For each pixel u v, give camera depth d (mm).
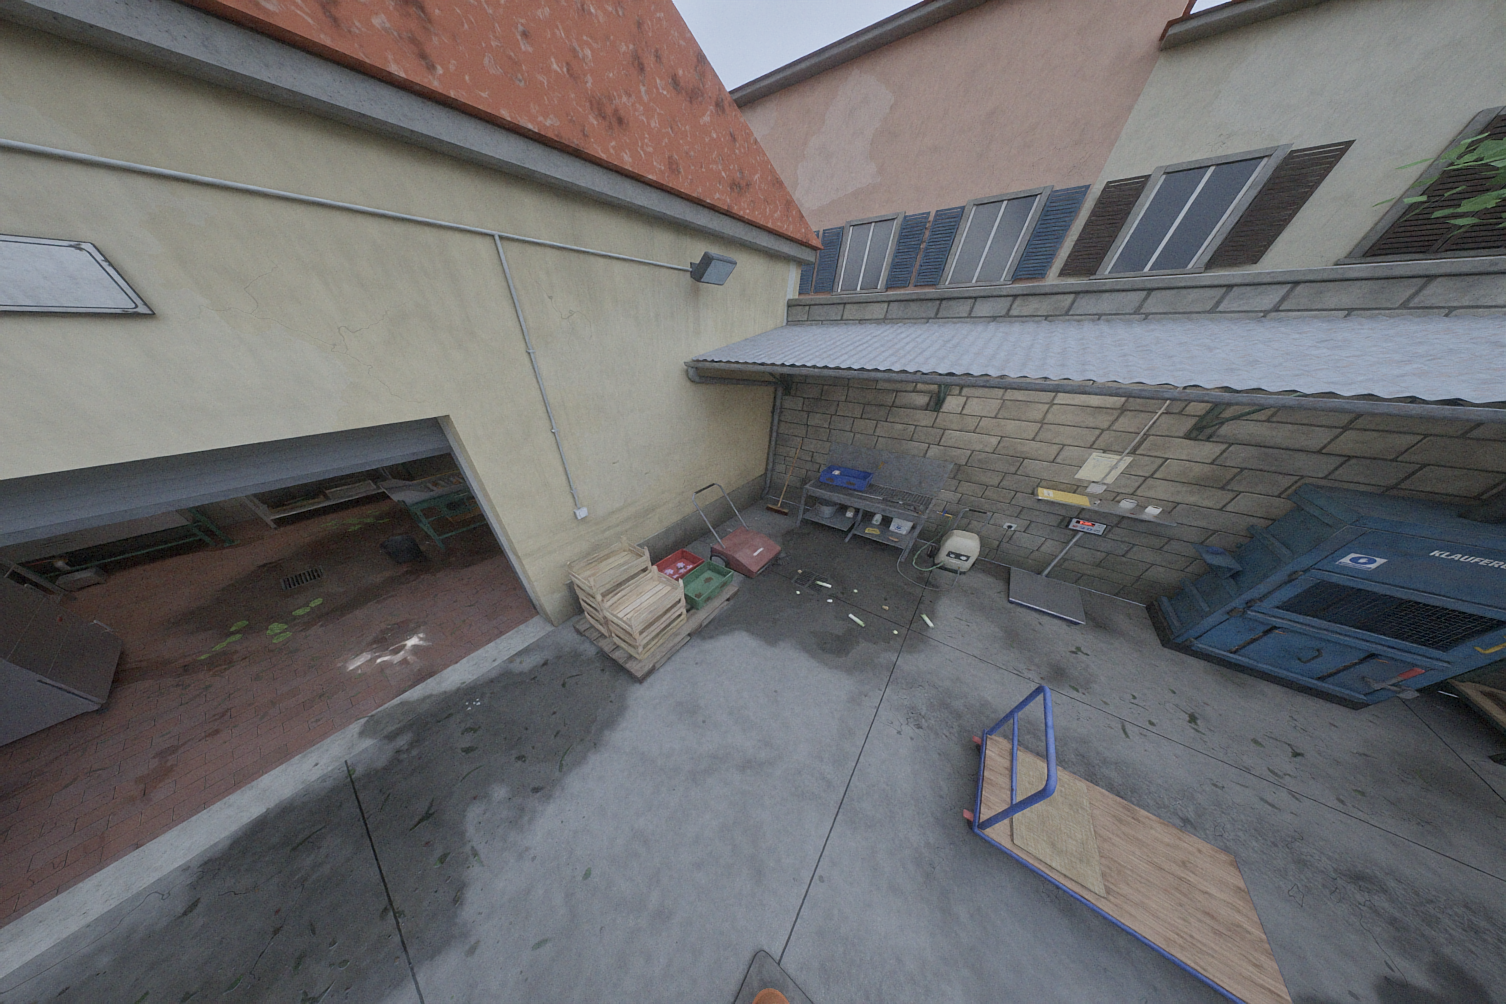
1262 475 2351
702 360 2974
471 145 1340
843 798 1821
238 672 2505
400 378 1522
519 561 2435
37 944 1391
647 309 2352
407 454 1907
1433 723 2163
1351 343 1591
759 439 4360
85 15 789
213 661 2589
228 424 1220
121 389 1045
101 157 894
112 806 1797
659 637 2526
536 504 2287
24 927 1431
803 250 3311
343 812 1772
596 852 1634
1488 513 1759
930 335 2616
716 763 1970
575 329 2029
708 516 4072
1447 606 1832
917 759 1987
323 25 986
